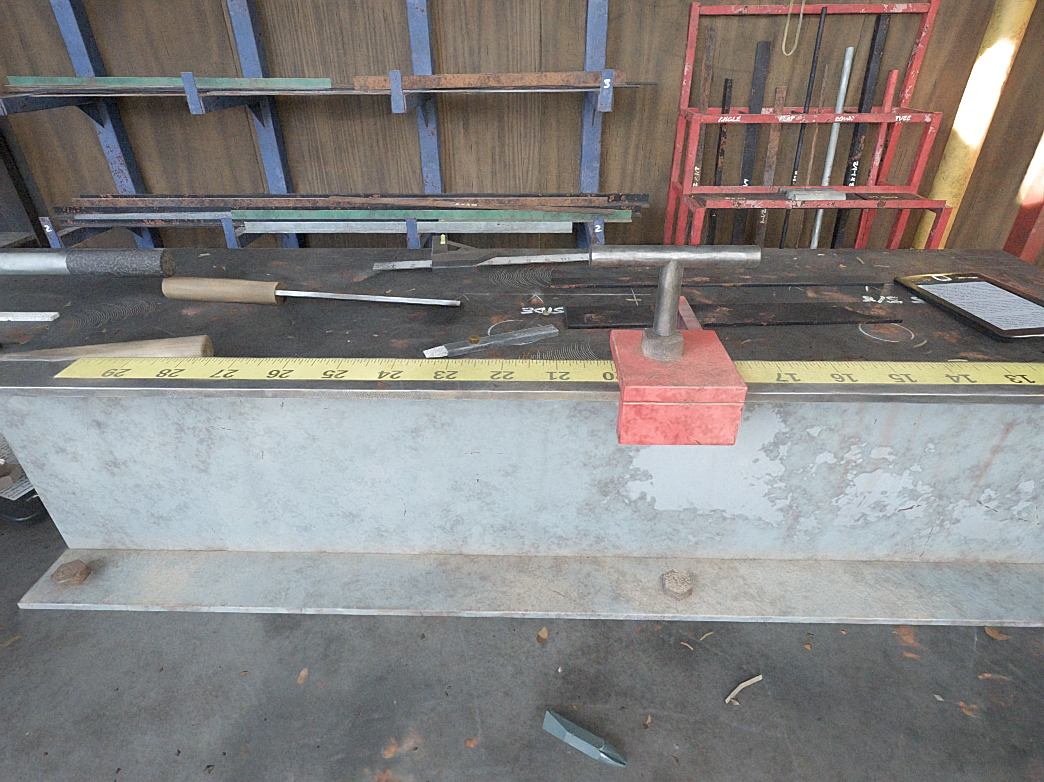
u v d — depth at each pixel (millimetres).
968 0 2139
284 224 2157
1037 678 275
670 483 307
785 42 2223
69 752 250
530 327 611
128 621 306
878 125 2322
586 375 260
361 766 244
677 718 261
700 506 315
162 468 311
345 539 335
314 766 245
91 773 243
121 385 257
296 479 313
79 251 653
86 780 241
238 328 617
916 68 2227
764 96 2321
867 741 252
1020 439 286
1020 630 298
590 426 289
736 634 297
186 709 266
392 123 2410
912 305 656
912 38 2205
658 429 244
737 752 248
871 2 2150
